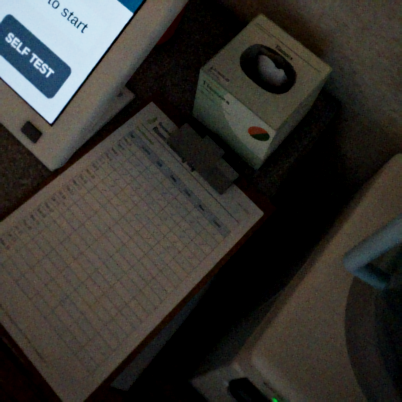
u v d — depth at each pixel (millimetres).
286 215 1213
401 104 713
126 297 631
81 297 625
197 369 1285
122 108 741
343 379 572
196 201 696
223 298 1505
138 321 621
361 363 570
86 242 654
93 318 616
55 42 532
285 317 594
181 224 680
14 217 655
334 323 596
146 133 730
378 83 717
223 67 653
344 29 693
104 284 635
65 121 525
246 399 828
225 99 654
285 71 671
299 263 831
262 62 664
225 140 733
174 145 725
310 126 774
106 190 686
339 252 635
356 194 804
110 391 1364
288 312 598
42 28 536
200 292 1077
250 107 633
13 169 686
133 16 517
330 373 572
